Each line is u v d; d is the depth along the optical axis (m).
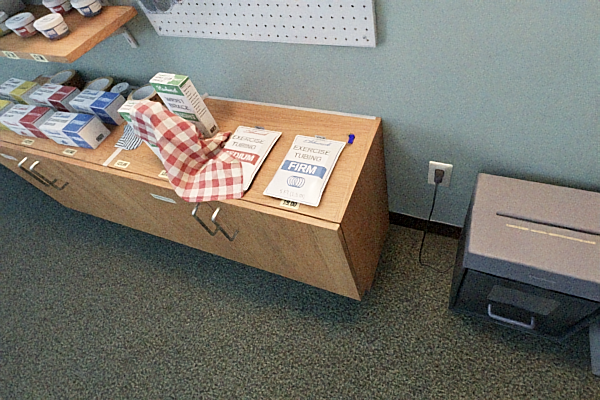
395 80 0.840
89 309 1.392
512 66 0.707
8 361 1.305
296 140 0.930
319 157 0.852
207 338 1.243
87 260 1.550
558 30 0.623
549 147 0.839
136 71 1.198
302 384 1.102
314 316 1.233
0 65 1.533
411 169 1.097
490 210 0.849
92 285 1.462
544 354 1.052
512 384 1.017
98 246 1.591
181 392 1.143
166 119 0.818
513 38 0.662
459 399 1.014
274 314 1.261
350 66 0.854
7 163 1.345
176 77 0.883
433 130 0.928
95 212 1.509
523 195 0.861
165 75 0.898
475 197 0.881
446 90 0.811
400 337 1.145
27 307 1.443
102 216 1.525
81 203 1.460
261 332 1.227
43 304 1.440
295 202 0.811
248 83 1.040
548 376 1.016
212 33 0.900
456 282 0.974
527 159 0.894
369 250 1.123
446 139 0.938
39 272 1.549
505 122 0.825
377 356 1.120
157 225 1.295
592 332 1.047
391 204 1.312
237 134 0.958
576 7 0.585
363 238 1.006
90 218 1.712
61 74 1.332
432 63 0.767
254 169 0.878
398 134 0.989
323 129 0.960
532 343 1.075
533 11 0.613
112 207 1.318
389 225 1.422
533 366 1.037
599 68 0.651
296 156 0.867
